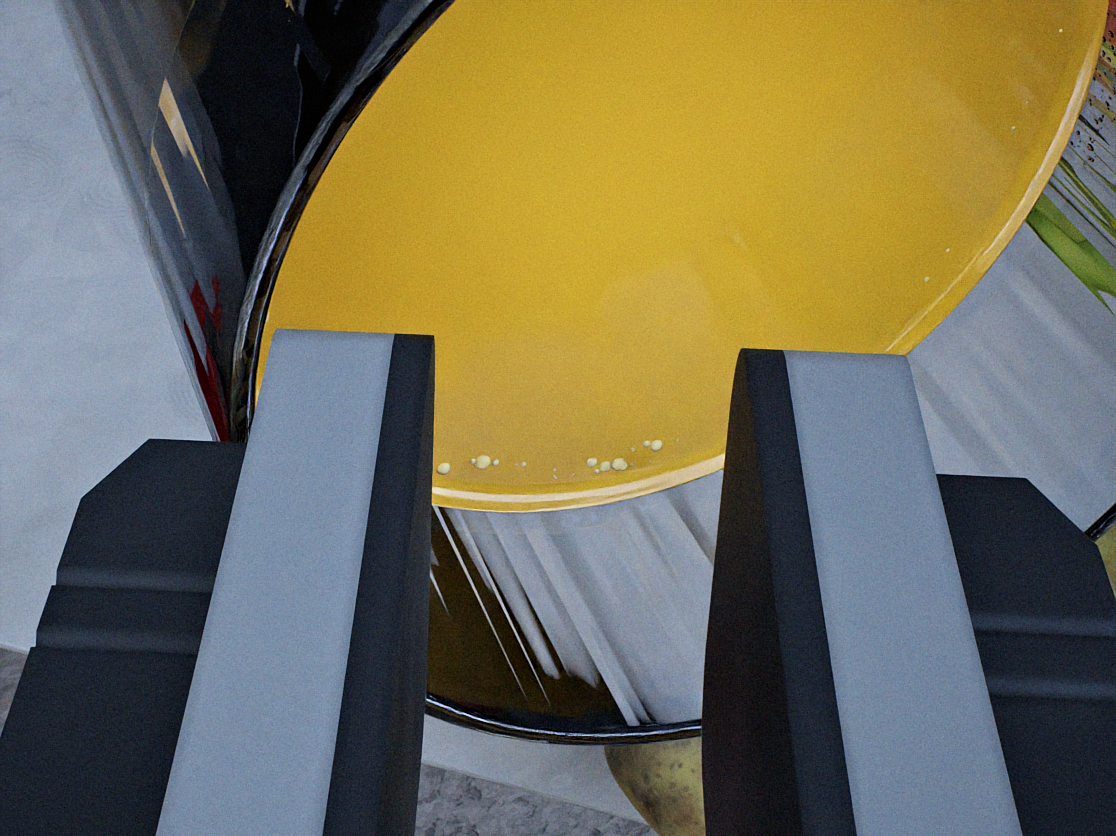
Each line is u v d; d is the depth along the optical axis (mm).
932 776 76
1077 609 91
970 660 81
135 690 86
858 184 166
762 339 173
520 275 162
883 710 79
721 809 100
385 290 159
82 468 306
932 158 167
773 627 84
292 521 88
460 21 148
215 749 77
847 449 93
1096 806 81
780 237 167
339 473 91
